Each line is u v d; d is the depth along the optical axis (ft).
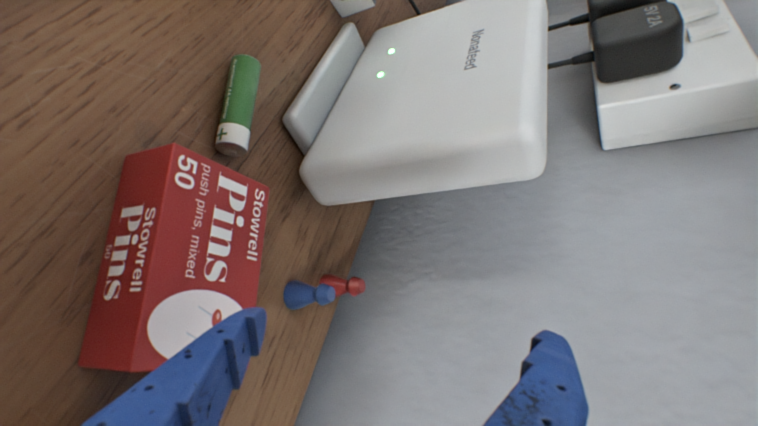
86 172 0.510
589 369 0.704
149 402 0.264
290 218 0.823
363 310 0.981
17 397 0.430
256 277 0.600
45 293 0.460
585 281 0.812
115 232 0.514
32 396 0.441
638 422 0.629
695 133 0.930
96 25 0.539
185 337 0.494
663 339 0.691
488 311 0.851
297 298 0.775
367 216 1.083
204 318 0.519
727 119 0.892
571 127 1.121
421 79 0.835
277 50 0.844
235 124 0.667
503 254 0.931
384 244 1.102
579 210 0.930
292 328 0.795
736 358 0.634
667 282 0.750
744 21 1.132
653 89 0.915
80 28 0.522
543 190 1.011
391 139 0.729
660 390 0.645
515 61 0.740
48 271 0.465
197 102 0.662
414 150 0.692
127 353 0.445
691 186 0.860
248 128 0.683
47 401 0.452
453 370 0.797
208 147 0.671
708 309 0.694
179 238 0.501
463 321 0.858
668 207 0.849
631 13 0.963
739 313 0.673
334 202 0.824
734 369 0.626
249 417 0.684
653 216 0.848
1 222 0.434
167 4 0.634
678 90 0.883
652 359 0.677
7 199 0.440
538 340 0.323
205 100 0.676
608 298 0.772
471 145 0.651
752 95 0.847
